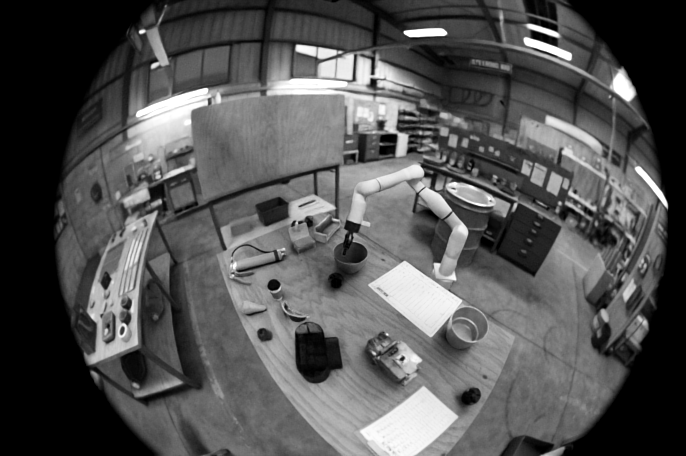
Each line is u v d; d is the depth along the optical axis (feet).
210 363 3.454
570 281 6.196
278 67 11.223
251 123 5.164
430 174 17.905
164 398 1.743
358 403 1.691
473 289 6.500
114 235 3.255
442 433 1.239
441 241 7.616
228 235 7.348
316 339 2.243
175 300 4.774
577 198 10.377
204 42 5.892
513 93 18.131
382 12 12.553
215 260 6.892
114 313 1.362
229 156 5.158
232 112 4.525
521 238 6.943
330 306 2.927
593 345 2.655
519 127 12.085
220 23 5.612
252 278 3.219
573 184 11.535
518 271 7.207
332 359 2.182
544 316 4.918
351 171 16.811
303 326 2.578
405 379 1.782
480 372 1.900
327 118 7.030
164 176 7.956
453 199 6.632
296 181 14.411
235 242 7.014
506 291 6.284
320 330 2.554
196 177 9.177
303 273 3.467
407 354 1.905
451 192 6.655
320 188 13.384
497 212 10.594
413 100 22.192
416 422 1.429
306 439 2.402
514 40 9.356
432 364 2.125
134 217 6.640
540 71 11.904
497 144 7.791
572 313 4.563
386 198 12.555
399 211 11.210
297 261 3.713
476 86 21.895
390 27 14.778
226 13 5.212
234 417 2.392
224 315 4.926
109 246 2.773
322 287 3.237
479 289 6.482
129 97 3.661
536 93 15.218
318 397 1.717
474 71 20.439
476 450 1.754
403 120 21.700
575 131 9.898
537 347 3.930
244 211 10.383
